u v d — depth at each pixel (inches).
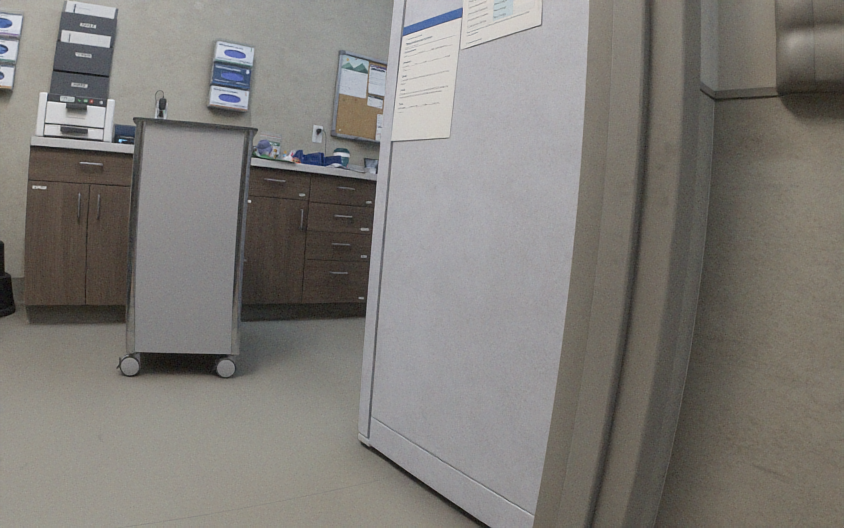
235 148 68.38
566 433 26.68
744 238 23.43
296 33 130.29
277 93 129.96
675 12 21.45
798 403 20.93
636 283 23.63
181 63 114.39
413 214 47.65
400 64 49.55
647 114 23.01
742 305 23.48
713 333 24.72
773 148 22.06
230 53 118.52
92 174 86.93
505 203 38.51
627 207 23.39
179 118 116.33
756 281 22.91
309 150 137.62
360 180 121.06
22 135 95.75
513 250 37.84
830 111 19.66
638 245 23.56
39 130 80.05
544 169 35.50
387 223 51.03
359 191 121.30
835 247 19.76
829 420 19.65
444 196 44.17
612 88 23.87
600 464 24.50
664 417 25.04
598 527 24.64
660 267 22.62
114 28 101.42
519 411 37.03
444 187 44.18
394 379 49.75
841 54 18.17
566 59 33.72
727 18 23.53
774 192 22.12
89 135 85.48
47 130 80.79
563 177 34.18
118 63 105.74
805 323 20.87
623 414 23.95
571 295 26.73
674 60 21.70
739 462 23.10
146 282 65.97
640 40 22.46
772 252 22.25
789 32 20.14
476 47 40.97
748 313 23.22
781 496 21.14
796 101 20.96
